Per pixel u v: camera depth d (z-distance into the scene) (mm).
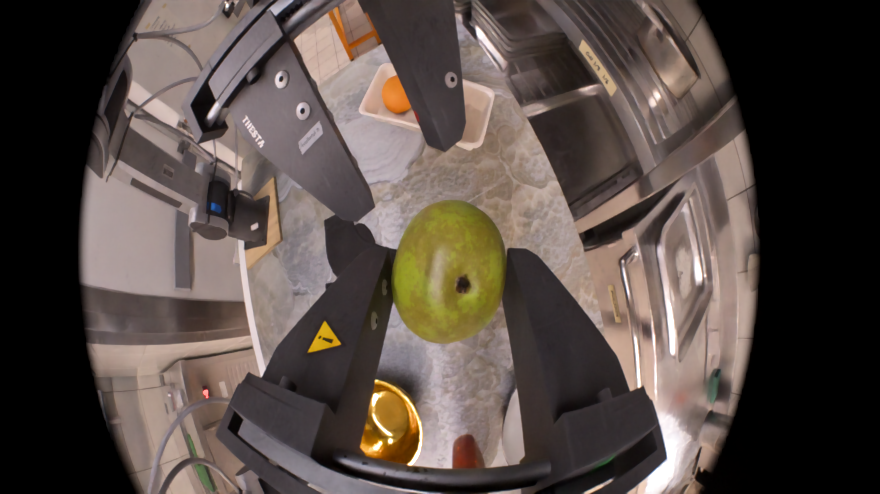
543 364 55
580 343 57
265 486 168
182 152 453
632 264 281
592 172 563
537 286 79
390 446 284
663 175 163
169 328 319
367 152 367
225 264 669
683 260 219
